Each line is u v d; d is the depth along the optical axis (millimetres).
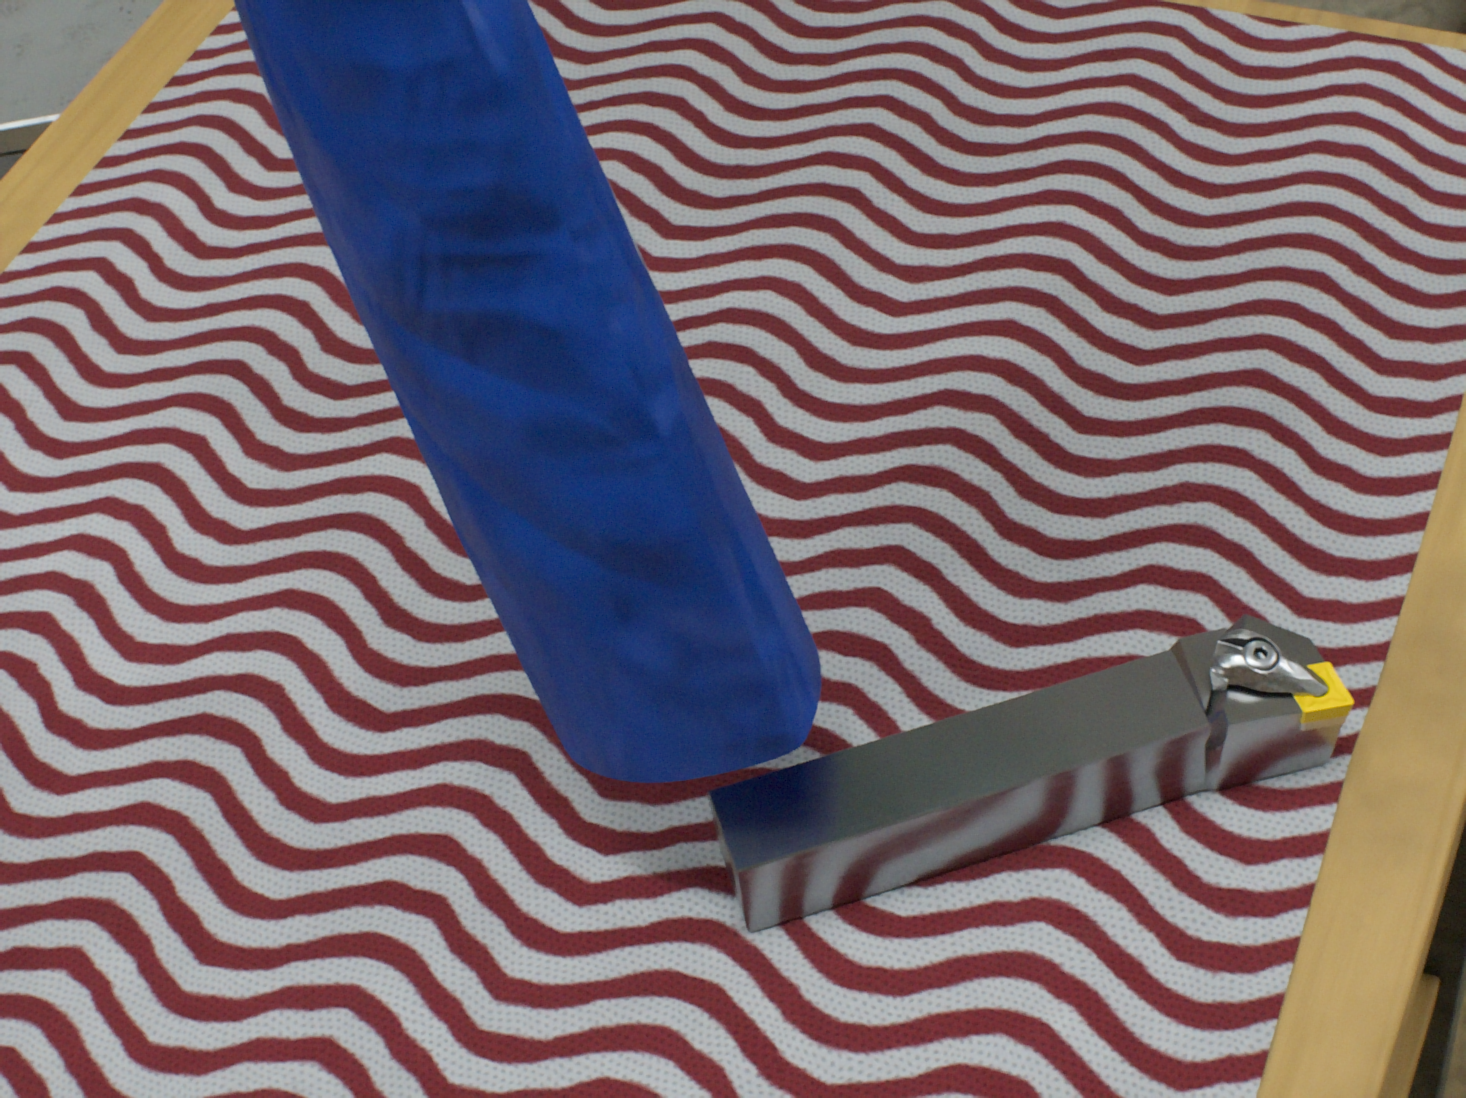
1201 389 675
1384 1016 536
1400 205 718
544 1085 551
